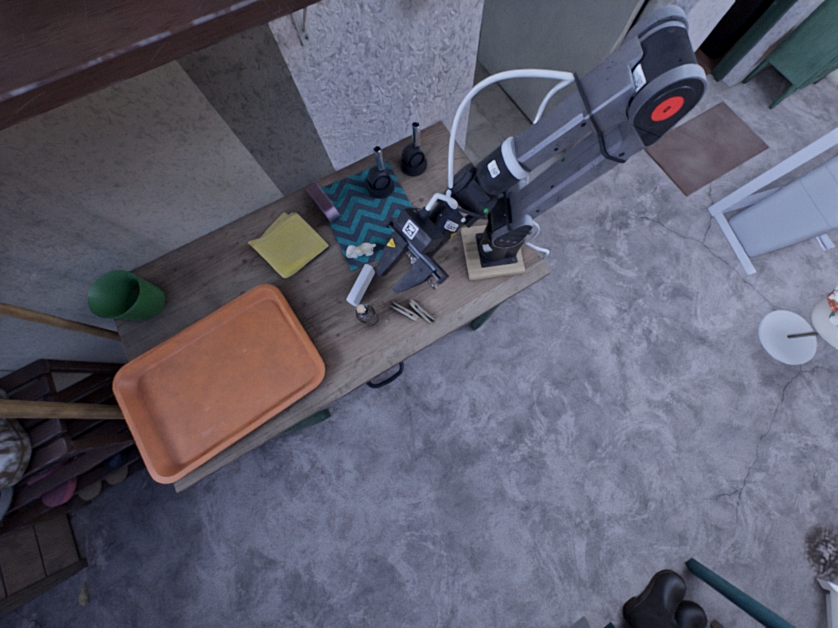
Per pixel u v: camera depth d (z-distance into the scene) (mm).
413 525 1228
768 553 1215
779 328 1422
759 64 1679
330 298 667
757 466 1290
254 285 673
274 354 635
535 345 1403
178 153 524
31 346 716
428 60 620
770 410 1344
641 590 1182
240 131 547
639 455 1297
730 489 1269
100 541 1205
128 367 604
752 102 1742
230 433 597
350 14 482
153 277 675
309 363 631
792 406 1349
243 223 708
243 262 685
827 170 1149
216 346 638
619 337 1415
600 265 1499
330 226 708
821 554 1216
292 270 658
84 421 895
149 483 1255
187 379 621
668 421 1330
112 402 908
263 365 629
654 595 1142
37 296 615
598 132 333
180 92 454
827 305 1177
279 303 657
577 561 1203
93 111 421
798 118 1718
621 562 1204
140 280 607
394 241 513
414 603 1166
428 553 1205
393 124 714
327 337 647
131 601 1160
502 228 526
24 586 1016
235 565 1190
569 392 1355
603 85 303
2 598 963
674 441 1311
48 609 1152
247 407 610
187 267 681
